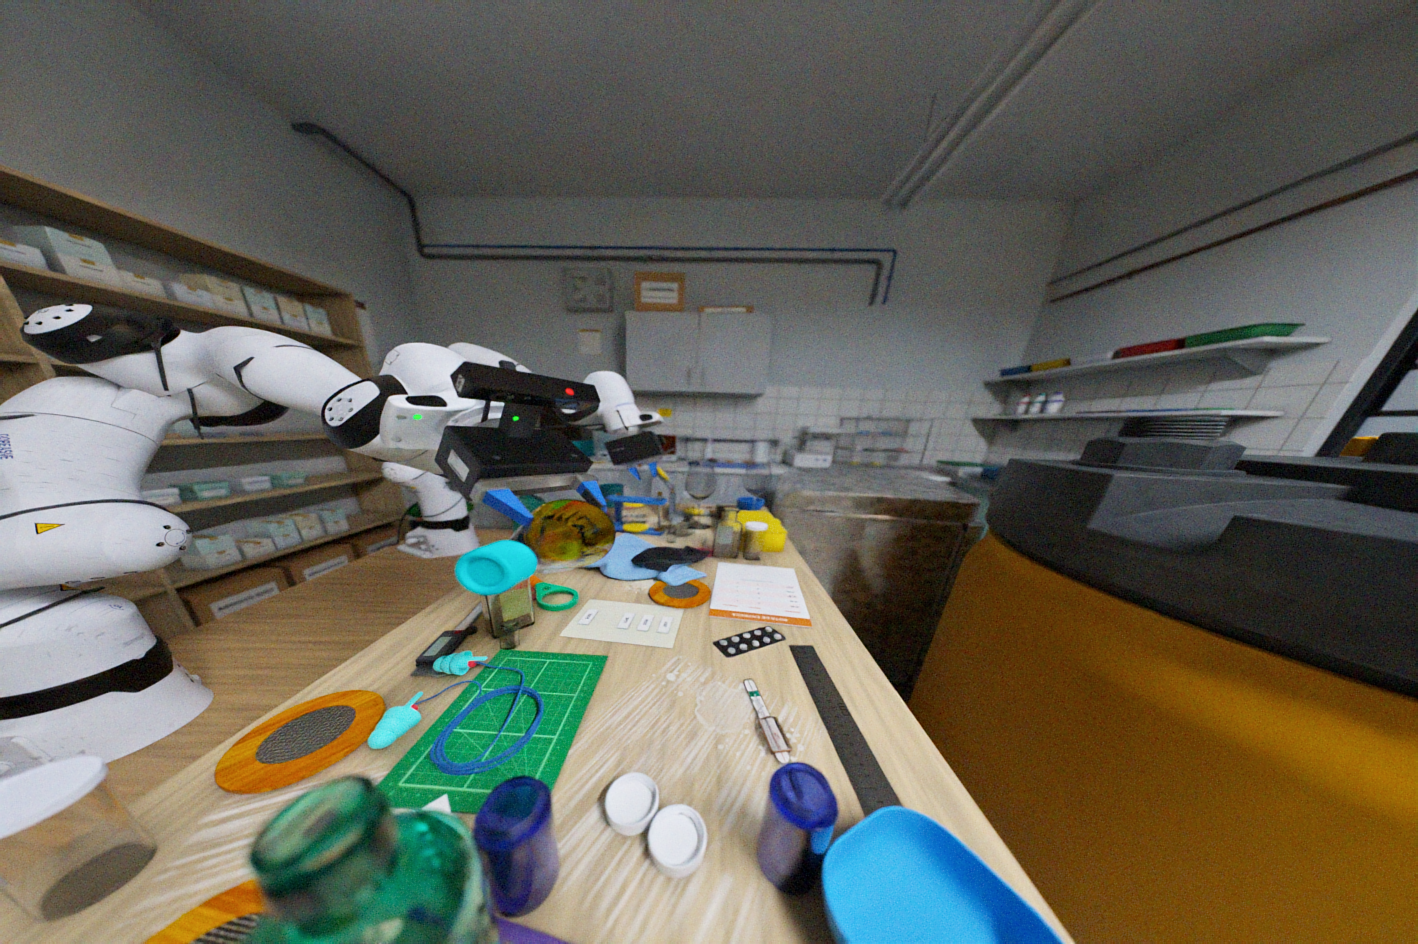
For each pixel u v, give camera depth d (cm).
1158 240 167.2
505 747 30.0
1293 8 113.3
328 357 48.8
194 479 143.9
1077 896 47.0
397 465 87.2
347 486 206.2
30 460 37.0
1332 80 123.9
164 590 119.2
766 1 115.8
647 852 23.3
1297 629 31.8
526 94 151.8
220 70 145.0
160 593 120.4
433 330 253.4
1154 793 39.9
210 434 133.0
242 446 158.1
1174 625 39.5
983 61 132.5
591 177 202.6
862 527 114.6
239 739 29.5
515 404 31.4
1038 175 190.3
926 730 75.7
